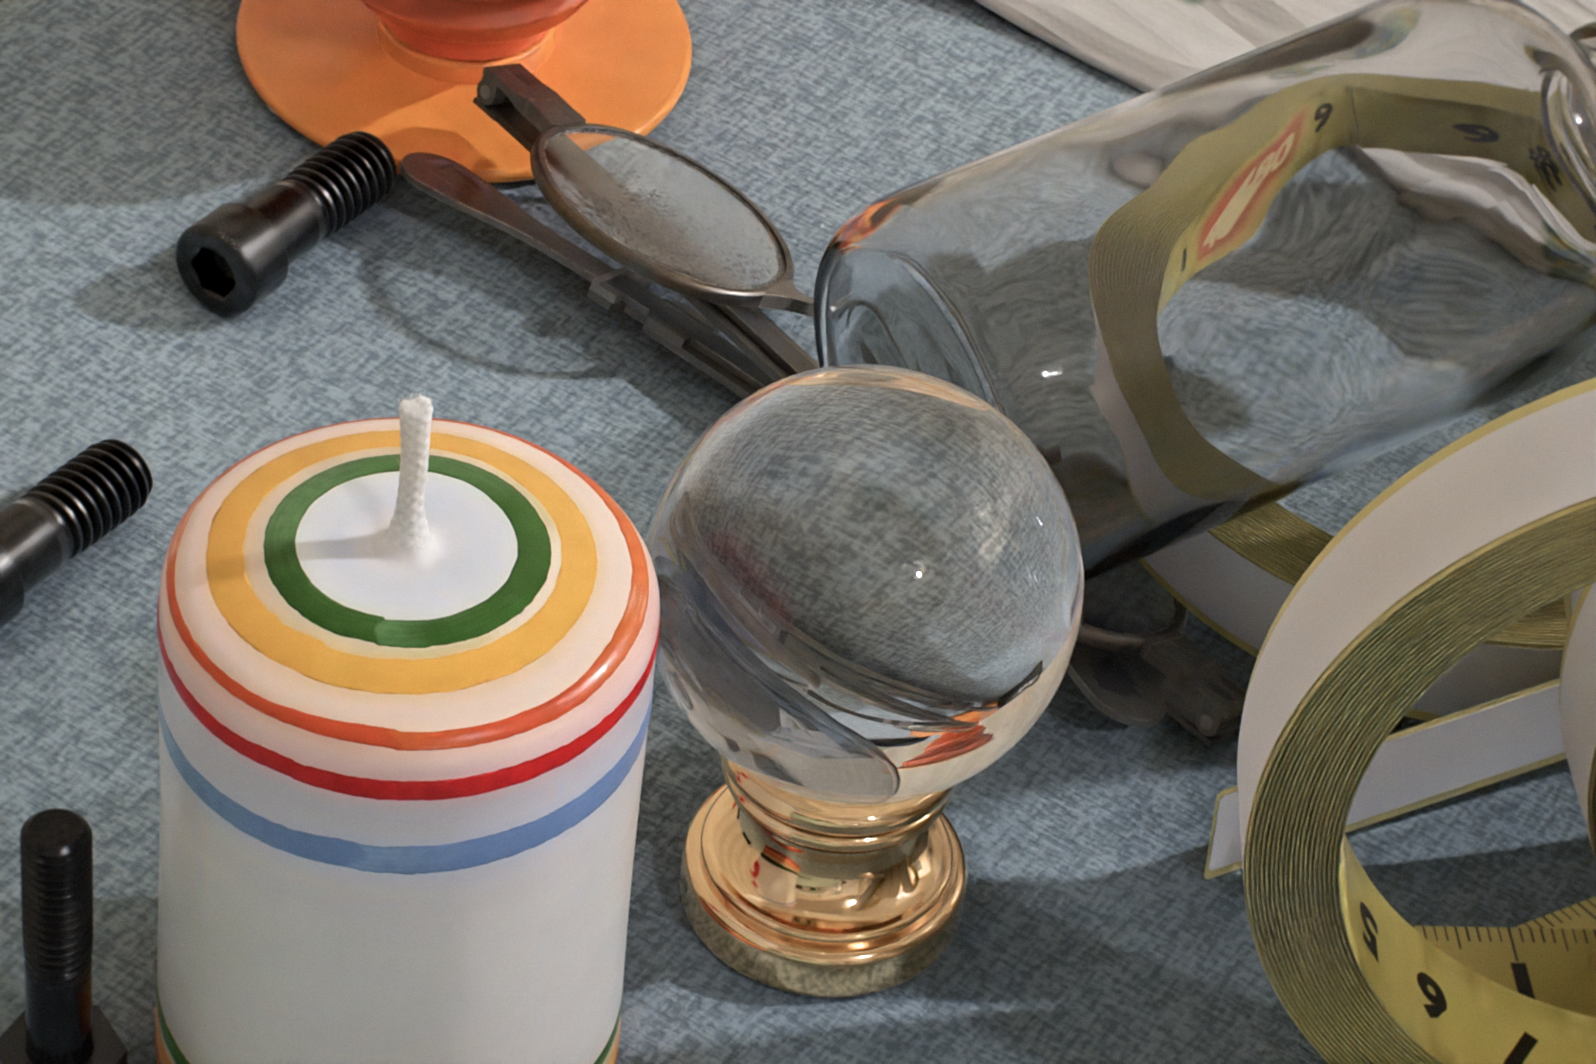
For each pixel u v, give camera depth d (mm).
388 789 368
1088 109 529
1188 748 455
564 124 499
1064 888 439
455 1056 390
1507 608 350
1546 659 447
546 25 509
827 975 424
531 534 380
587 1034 401
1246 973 434
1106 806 448
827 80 528
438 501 382
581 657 373
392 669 369
